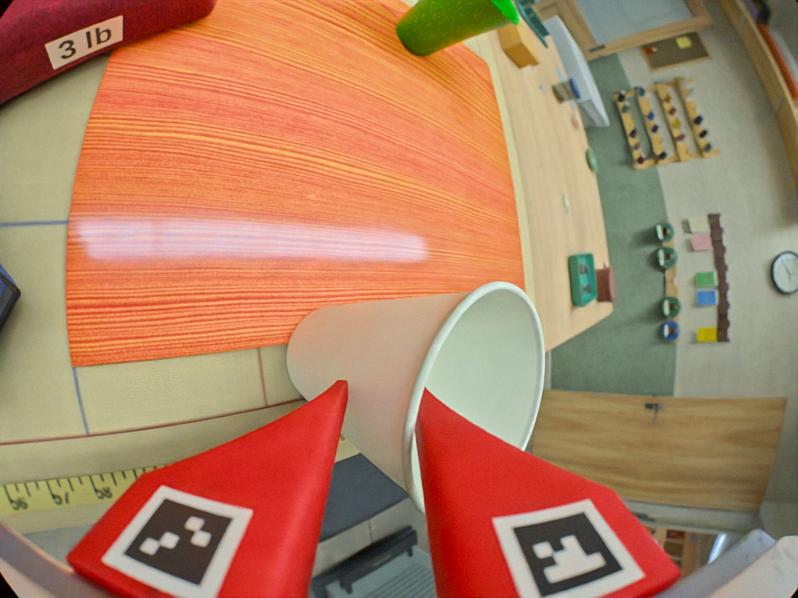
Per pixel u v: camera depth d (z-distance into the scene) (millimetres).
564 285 546
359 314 129
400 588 957
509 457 57
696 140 1378
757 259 1158
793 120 691
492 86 367
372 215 211
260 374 156
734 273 1299
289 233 169
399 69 239
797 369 911
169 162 120
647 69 1513
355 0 206
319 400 83
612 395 1889
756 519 858
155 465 108
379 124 220
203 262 135
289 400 166
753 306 1195
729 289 1324
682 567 3299
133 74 98
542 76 654
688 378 1556
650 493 1556
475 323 146
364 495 1194
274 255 162
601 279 713
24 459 59
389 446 84
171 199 123
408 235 234
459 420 75
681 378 1597
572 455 2083
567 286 559
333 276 188
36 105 64
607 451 1871
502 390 145
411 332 94
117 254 104
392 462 84
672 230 1564
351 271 197
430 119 263
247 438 58
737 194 1219
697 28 1032
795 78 609
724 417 1235
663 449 1546
